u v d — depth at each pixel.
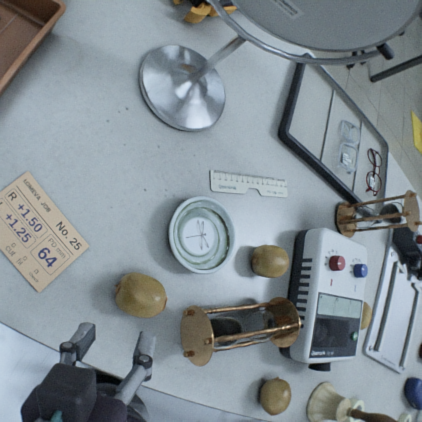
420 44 3.915
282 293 0.481
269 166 0.501
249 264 0.452
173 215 0.370
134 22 0.399
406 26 0.232
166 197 0.394
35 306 0.292
